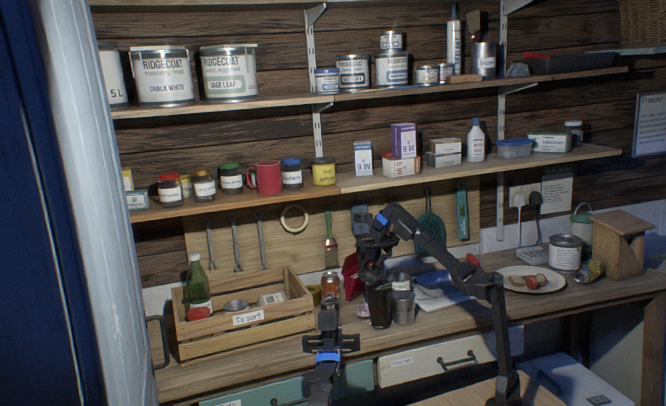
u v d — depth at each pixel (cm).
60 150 64.1
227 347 161.7
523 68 194.6
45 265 66.1
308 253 205.4
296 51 189.1
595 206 244.7
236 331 162.0
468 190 220.9
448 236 222.9
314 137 196.7
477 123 202.0
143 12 169.3
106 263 89.8
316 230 204.3
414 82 205.2
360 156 192.9
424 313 180.0
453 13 195.1
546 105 225.1
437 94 209.0
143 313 131.2
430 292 186.0
